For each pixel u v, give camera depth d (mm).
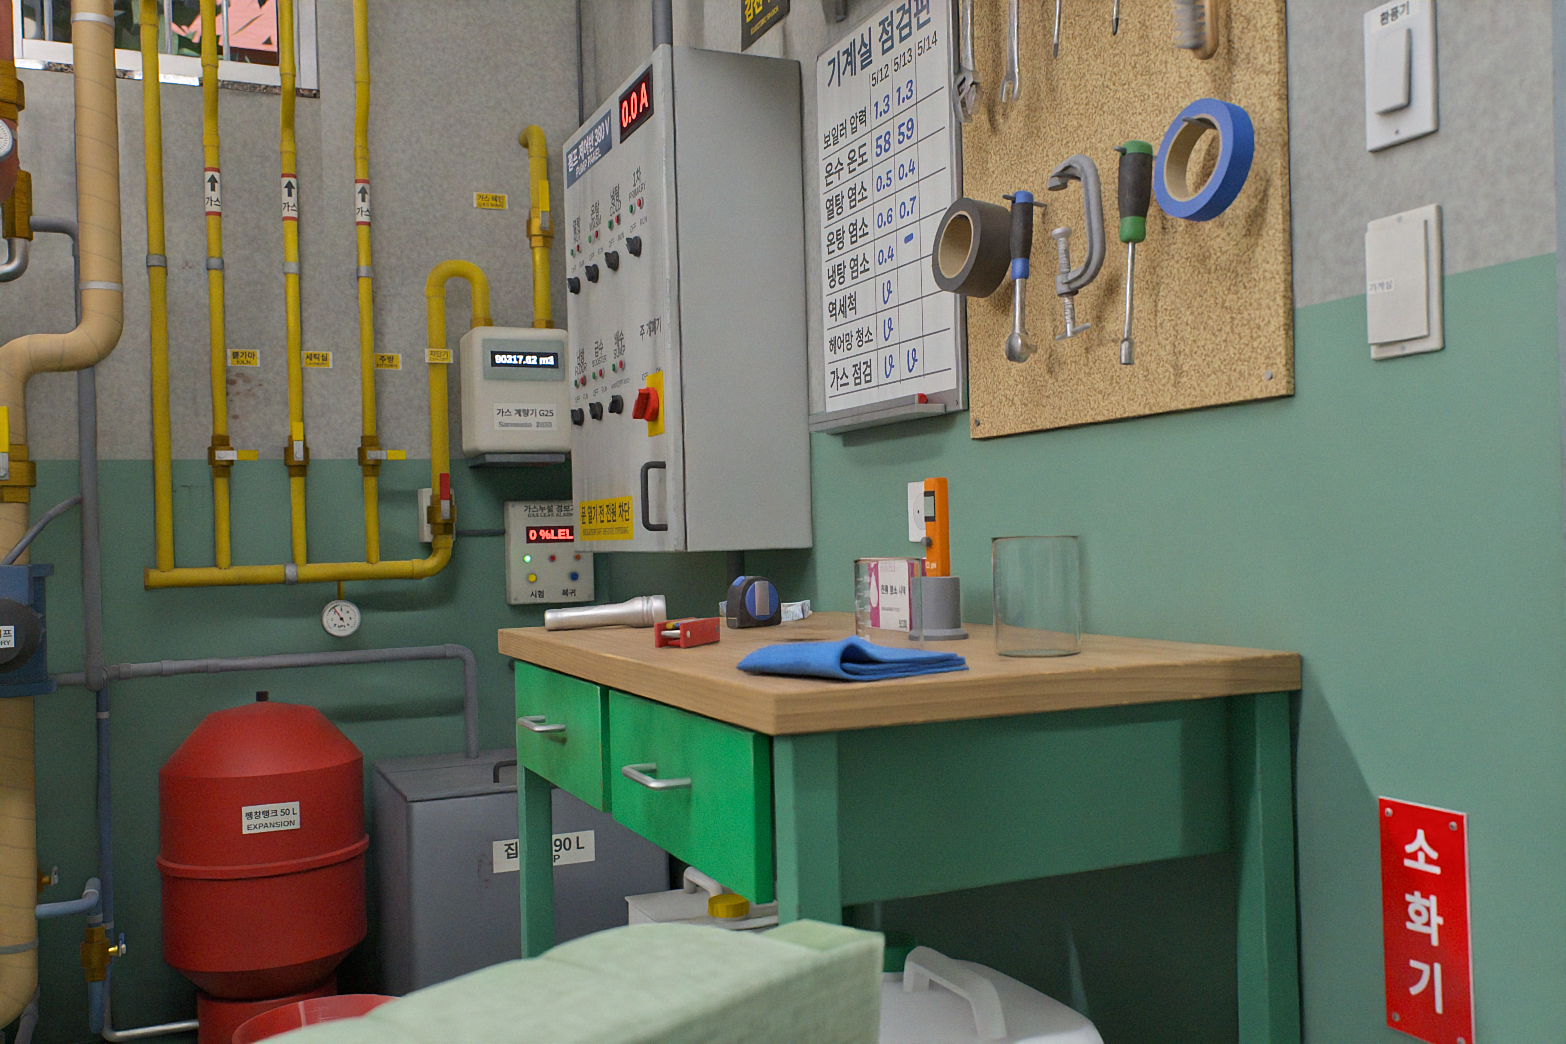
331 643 3123
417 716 3196
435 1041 695
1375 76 1205
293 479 2994
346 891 2758
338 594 3028
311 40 3182
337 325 3140
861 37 2075
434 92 3235
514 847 2719
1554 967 1085
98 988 2385
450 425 3237
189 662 2844
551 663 1732
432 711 3209
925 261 1917
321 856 2700
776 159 2287
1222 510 1408
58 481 2914
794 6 2324
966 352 1846
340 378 3142
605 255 2440
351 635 3141
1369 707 1243
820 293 2258
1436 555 1174
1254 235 1342
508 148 3302
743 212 2262
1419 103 1173
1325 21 1275
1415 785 1200
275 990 2704
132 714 2962
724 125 2251
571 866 2765
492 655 3266
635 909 2376
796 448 2293
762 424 2269
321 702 3113
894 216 1995
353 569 3032
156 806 2978
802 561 2342
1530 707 1098
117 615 2954
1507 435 1110
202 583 2917
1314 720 1302
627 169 2379
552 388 3131
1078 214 1597
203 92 2901
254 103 3079
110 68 2243
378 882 3019
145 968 2966
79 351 2209
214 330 2934
